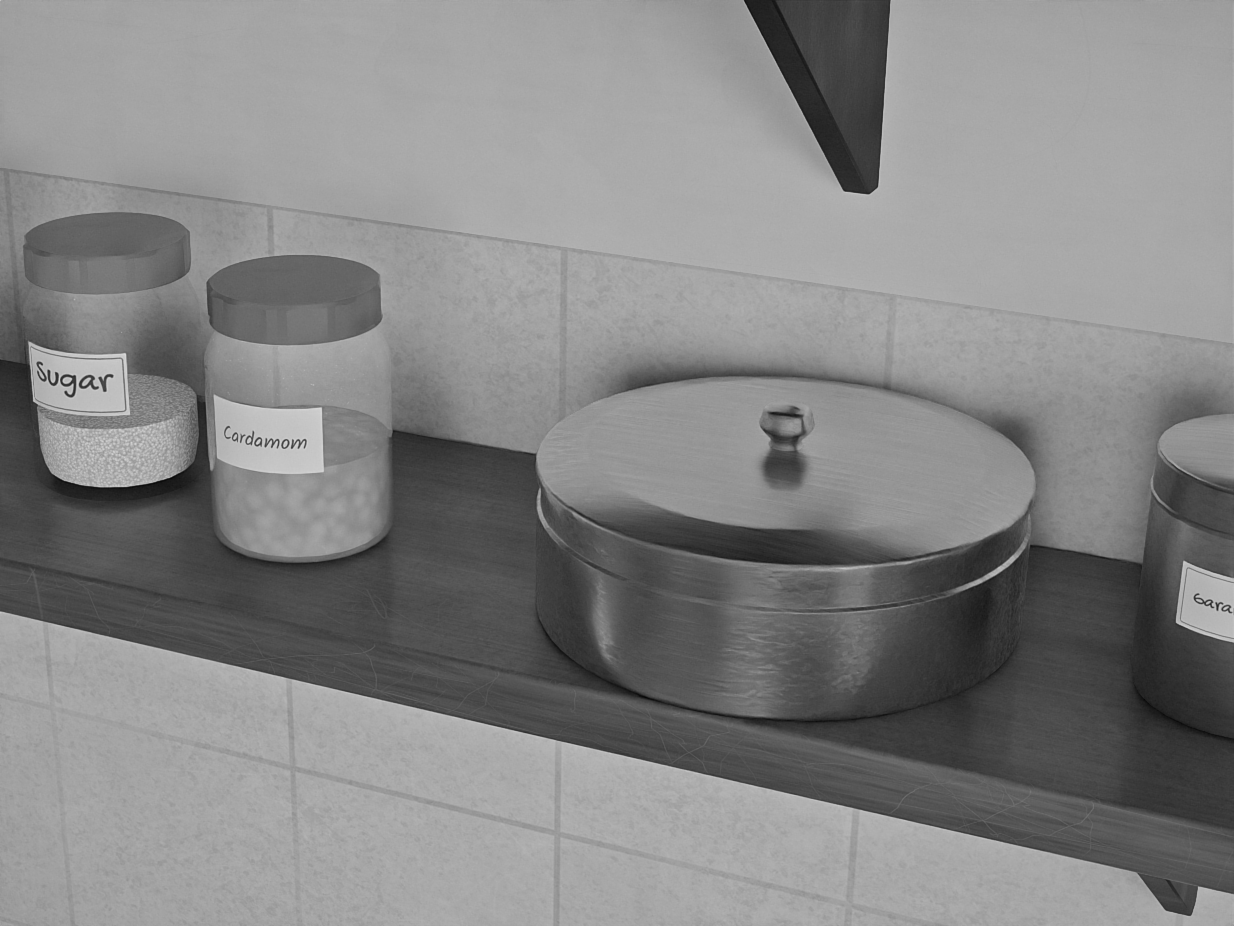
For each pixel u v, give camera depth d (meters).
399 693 0.827
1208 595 0.751
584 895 1.082
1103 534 0.909
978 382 0.907
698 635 0.766
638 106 0.924
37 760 1.199
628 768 1.045
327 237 1.008
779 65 0.782
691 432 0.846
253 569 0.881
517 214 0.965
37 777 1.203
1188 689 0.767
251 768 1.139
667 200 0.934
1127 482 0.897
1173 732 0.772
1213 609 0.751
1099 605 0.867
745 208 0.921
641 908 1.071
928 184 0.886
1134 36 0.834
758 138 0.908
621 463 0.817
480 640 0.828
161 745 1.158
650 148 0.929
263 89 0.994
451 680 0.815
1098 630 0.846
